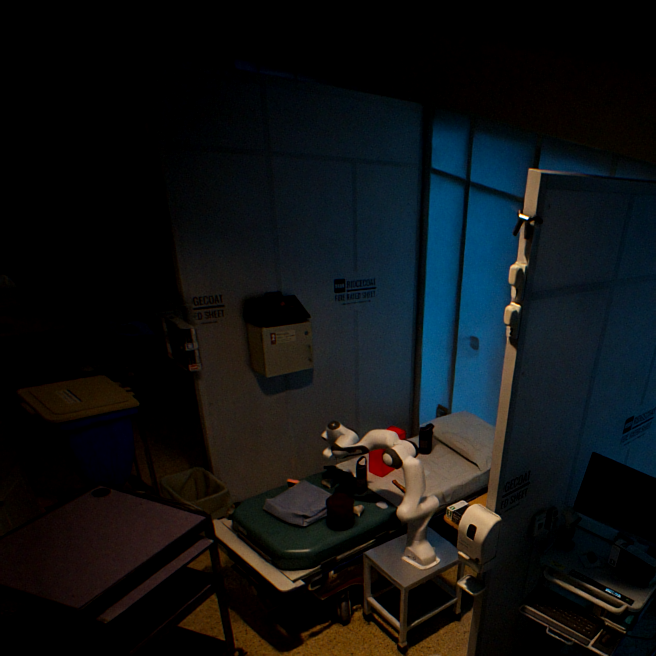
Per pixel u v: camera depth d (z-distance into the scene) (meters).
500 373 4.665
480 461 4.224
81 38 5.386
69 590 2.233
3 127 5.258
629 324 2.776
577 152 3.648
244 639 3.443
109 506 2.640
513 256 4.196
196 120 3.128
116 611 2.302
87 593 2.238
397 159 4.171
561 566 2.872
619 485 2.878
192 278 3.455
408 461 3.204
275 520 3.364
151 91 2.925
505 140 3.903
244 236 3.582
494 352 4.623
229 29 3.809
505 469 2.462
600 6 2.466
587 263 2.272
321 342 4.343
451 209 4.362
